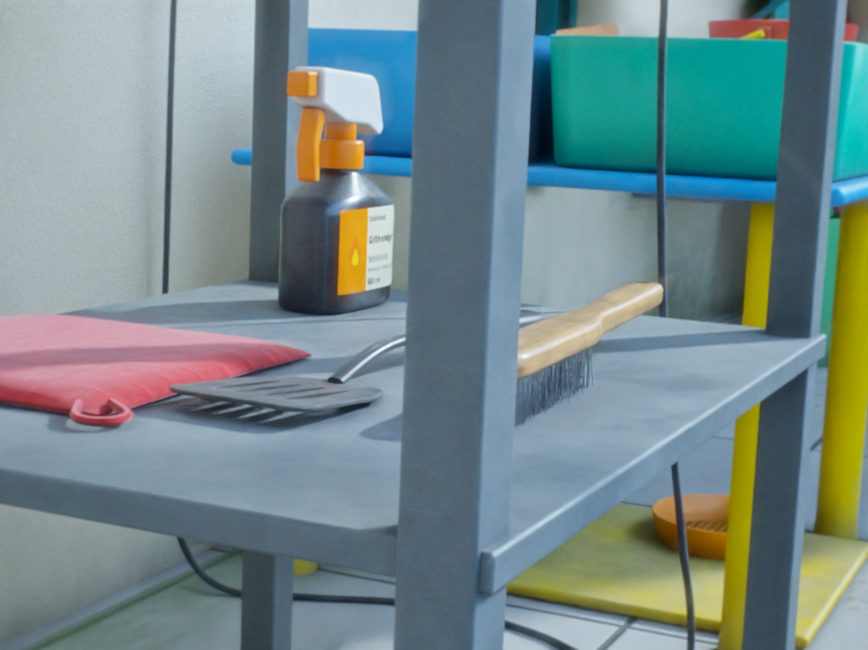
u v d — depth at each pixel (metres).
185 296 1.075
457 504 0.518
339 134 1.032
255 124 1.155
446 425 0.516
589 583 1.457
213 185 1.494
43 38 1.248
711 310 3.263
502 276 0.513
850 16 3.435
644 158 1.283
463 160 0.501
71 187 1.299
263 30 1.142
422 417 0.519
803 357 0.961
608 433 0.705
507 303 0.519
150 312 0.999
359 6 1.723
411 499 0.525
